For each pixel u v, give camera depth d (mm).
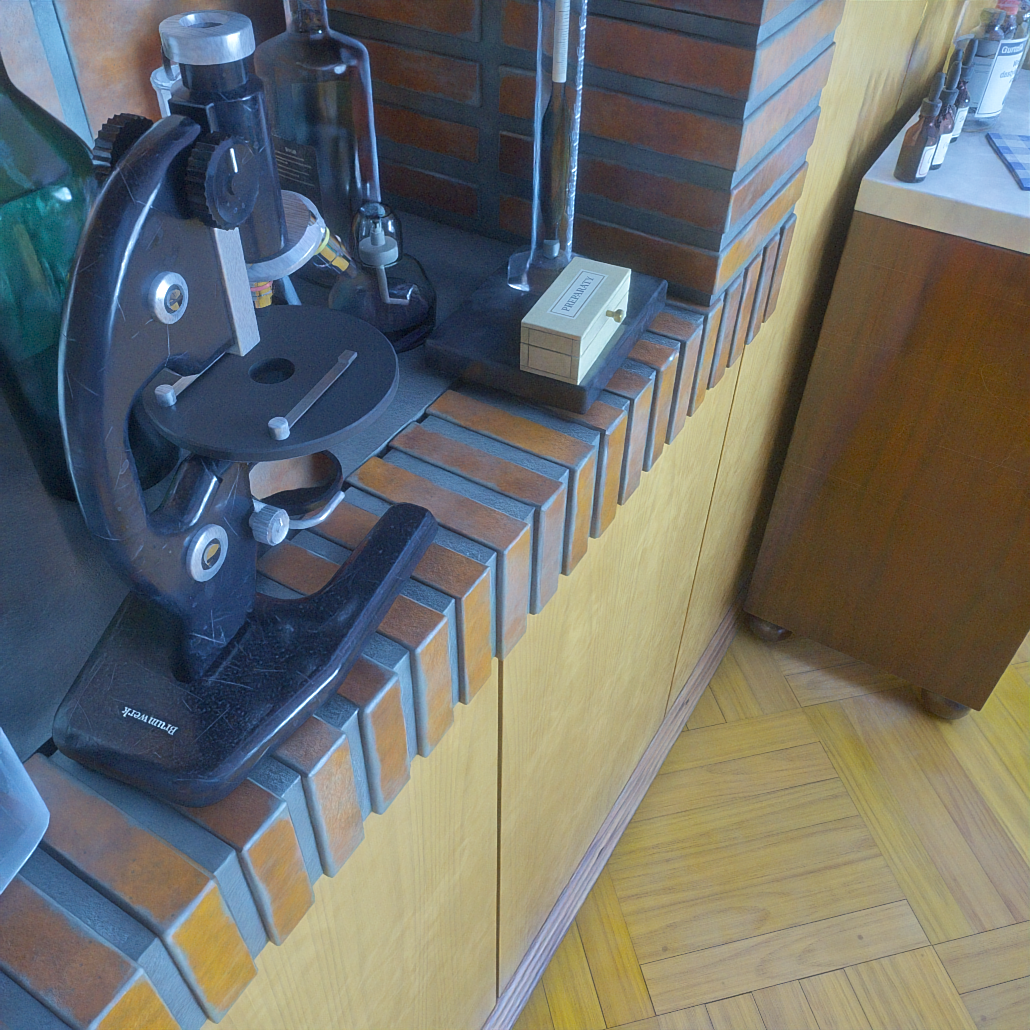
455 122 774
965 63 1095
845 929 1280
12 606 517
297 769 450
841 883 1326
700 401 820
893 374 1198
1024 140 1145
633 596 976
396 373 453
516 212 792
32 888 405
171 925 393
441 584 534
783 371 1227
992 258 1054
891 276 1126
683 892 1314
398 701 501
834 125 964
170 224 343
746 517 1409
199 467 415
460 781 716
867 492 1322
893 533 1340
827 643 1533
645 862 1345
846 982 1230
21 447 614
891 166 1098
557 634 792
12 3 593
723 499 1201
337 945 623
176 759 424
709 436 1002
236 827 427
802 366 1338
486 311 686
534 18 683
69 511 571
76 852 416
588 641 887
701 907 1299
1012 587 1289
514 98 727
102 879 407
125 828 424
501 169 773
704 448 1003
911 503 1295
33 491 584
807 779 1444
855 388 1237
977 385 1148
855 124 1047
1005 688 1571
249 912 456
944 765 1464
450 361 658
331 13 776
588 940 1265
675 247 731
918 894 1316
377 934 683
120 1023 382
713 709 1534
